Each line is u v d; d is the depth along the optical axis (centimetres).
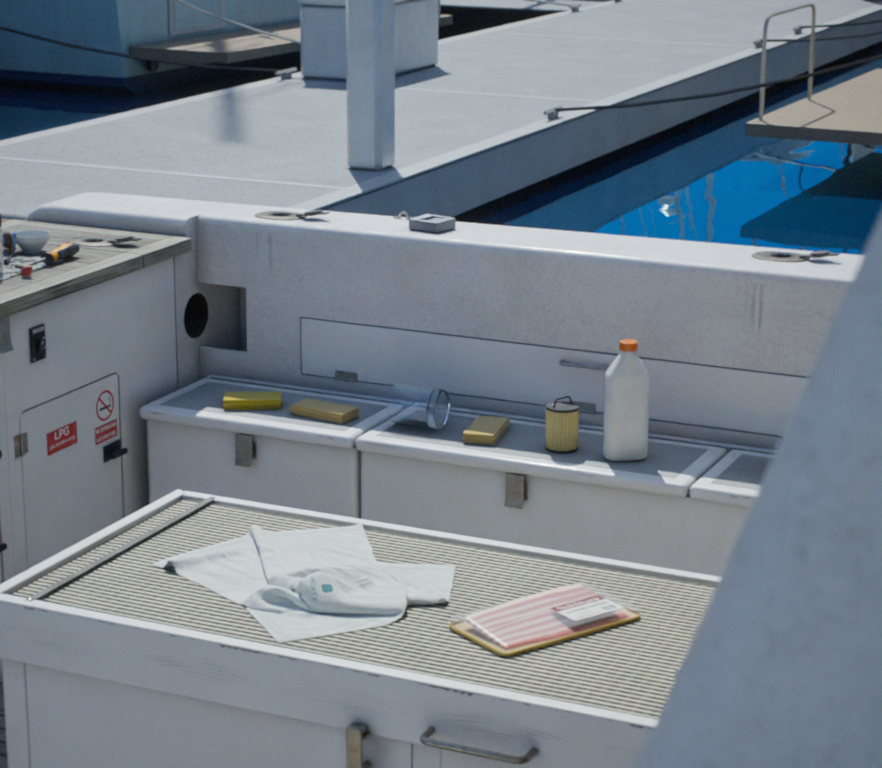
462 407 465.9
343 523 319.7
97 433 456.7
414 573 298.9
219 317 498.8
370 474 445.7
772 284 428.0
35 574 297.0
